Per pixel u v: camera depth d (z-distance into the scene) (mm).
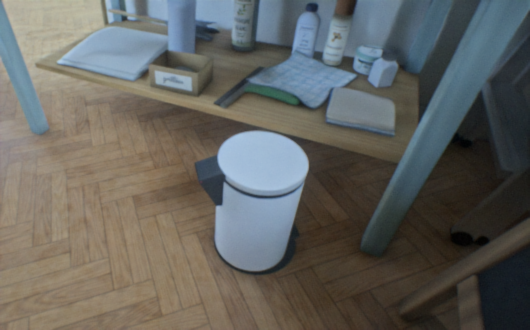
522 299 439
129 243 829
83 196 952
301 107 876
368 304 701
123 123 1219
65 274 770
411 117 830
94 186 981
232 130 1172
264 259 727
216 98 919
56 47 1753
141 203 927
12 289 746
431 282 628
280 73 1009
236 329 670
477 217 746
